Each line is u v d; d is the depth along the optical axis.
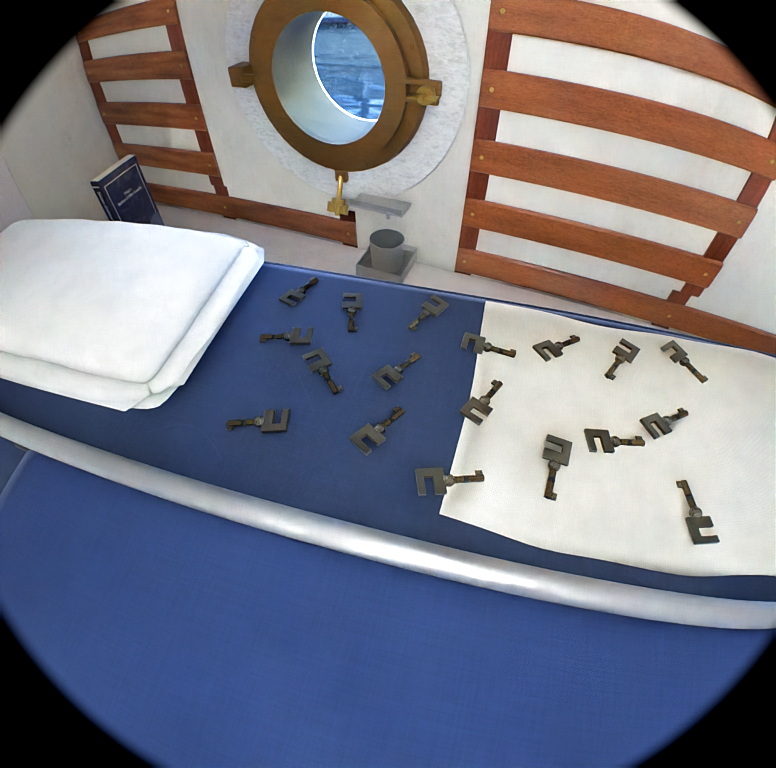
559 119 0.506
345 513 0.361
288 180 0.754
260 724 0.259
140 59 0.643
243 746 0.248
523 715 0.263
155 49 0.627
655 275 0.620
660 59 0.406
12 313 0.395
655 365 0.469
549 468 0.381
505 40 0.463
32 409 0.424
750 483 0.372
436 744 0.253
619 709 0.261
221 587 0.317
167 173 0.851
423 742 0.254
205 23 0.567
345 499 0.369
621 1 0.380
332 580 0.323
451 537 0.348
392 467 0.389
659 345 0.490
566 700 0.268
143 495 0.364
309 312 0.522
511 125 0.542
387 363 0.470
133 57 0.643
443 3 0.452
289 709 0.266
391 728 0.260
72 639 0.283
